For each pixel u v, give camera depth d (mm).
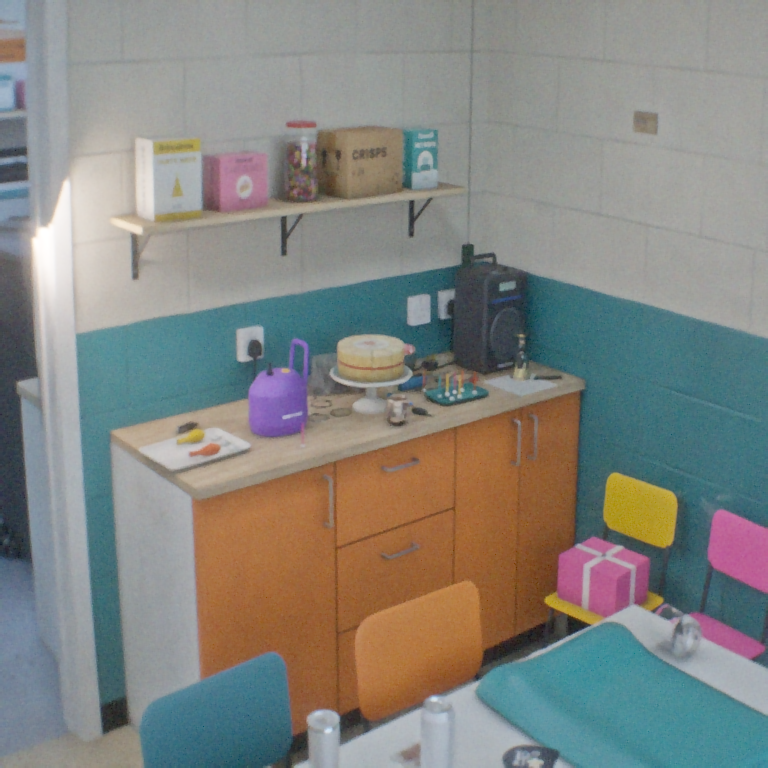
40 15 3316
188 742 2398
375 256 4322
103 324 3609
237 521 3421
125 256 3625
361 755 2382
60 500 3620
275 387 3668
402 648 2782
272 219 3986
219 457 3490
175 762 2376
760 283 3758
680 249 3981
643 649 2765
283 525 3541
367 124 4197
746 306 3810
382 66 4199
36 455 4107
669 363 4077
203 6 3664
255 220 3939
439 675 2862
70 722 3810
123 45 3497
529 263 4521
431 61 4351
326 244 4160
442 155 4464
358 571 3779
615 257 4199
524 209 4505
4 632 4400
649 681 2642
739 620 3983
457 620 2892
